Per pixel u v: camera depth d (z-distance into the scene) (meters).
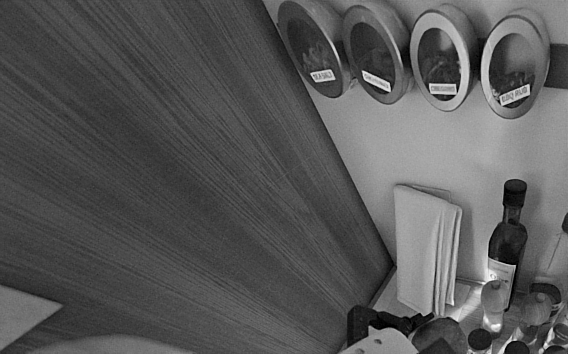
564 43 0.202
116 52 0.163
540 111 0.247
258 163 0.258
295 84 0.274
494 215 0.375
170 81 0.188
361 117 0.299
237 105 0.230
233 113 0.228
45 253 0.156
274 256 0.298
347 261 0.421
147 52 0.175
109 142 0.169
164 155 0.194
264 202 0.272
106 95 0.163
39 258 0.154
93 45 0.155
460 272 0.534
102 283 0.180
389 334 0.177
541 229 0.375
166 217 0.203
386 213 0.435
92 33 0.153
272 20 0.240
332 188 0.355
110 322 0.188
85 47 0.152
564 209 0.335
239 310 0.274
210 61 0.206
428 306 0.459
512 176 0.314
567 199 0.321
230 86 0.222
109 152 0.170
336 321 0.431
